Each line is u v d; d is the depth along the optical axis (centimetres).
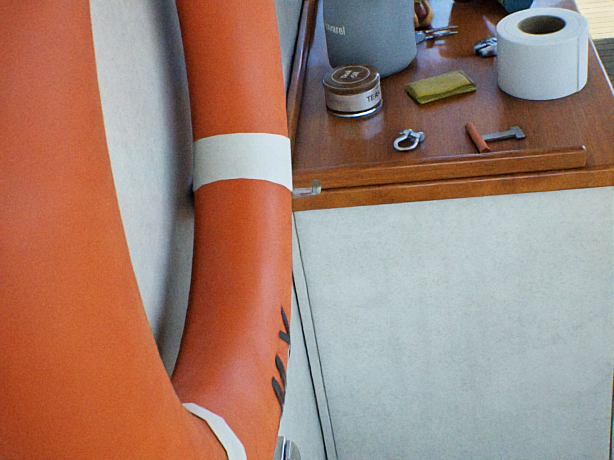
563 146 145.6
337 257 160.6
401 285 163.1
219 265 86.6
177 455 49.0
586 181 147.2
